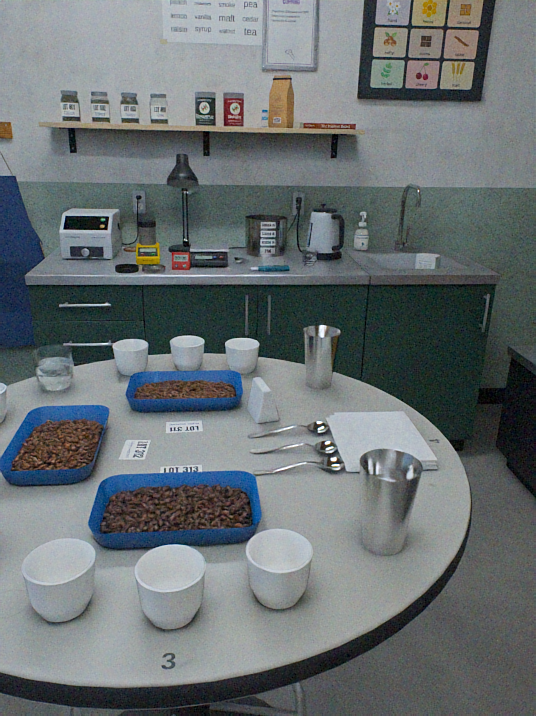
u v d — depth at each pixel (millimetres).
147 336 2567
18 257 2922
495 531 2411
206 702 660
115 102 2783
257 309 2572
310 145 2929
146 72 2752
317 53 2791
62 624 718
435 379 2769
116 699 647
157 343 2582
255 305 2564
